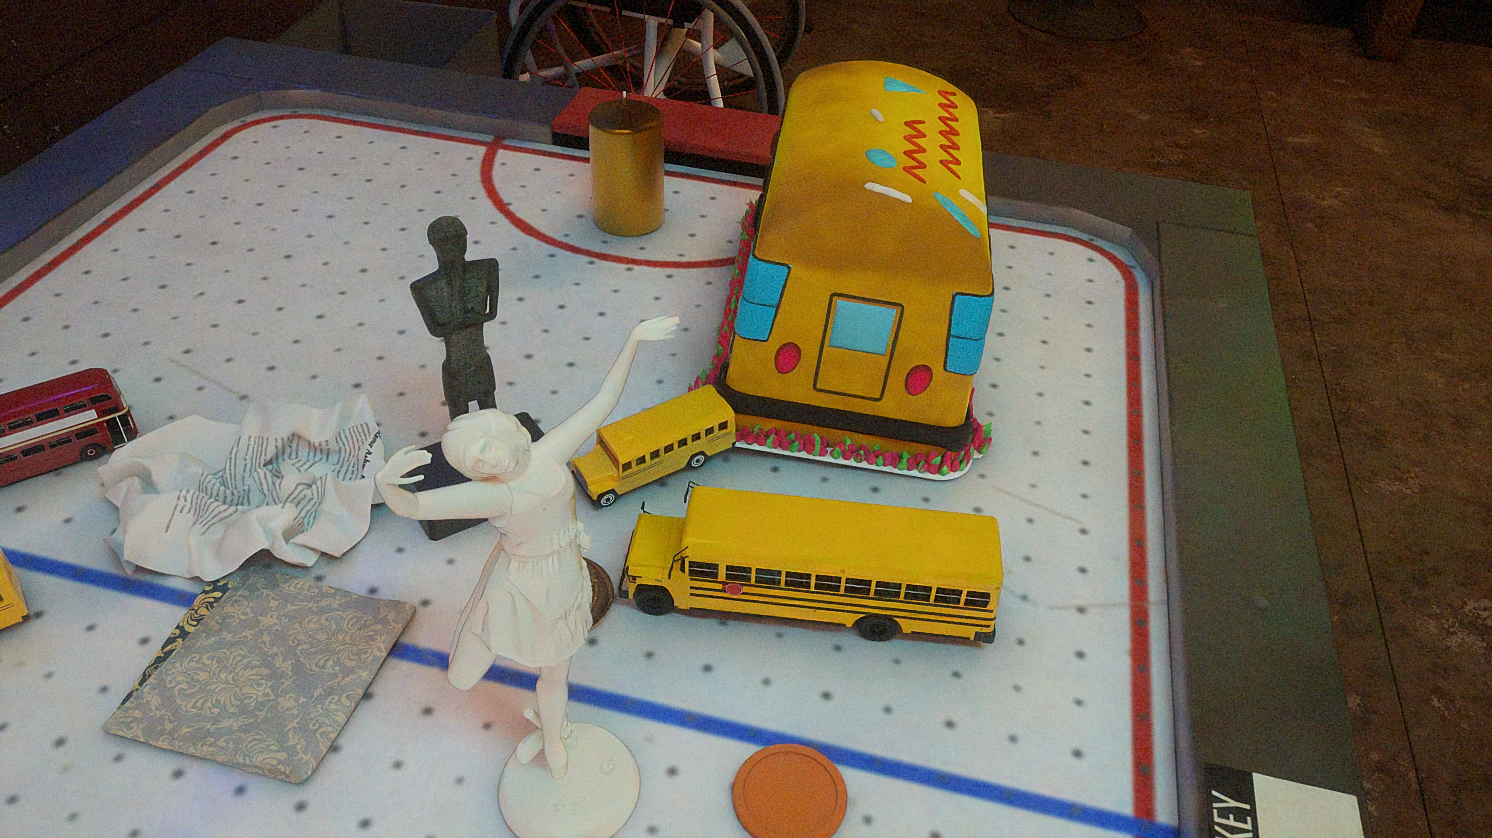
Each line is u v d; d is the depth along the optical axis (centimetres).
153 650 68.3
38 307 94.1
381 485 41.3
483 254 103.2
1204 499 79.2
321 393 87.3
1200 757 63.2
